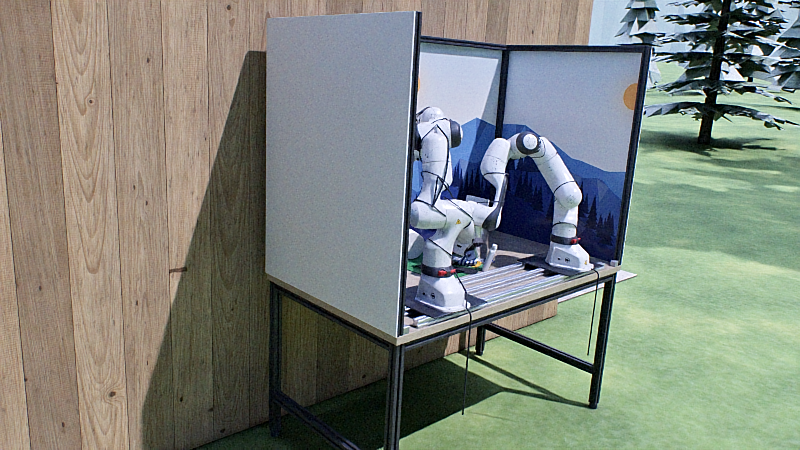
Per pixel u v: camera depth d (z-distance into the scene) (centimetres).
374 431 300.3
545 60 334.4
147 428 261.2
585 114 320.7
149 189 241.1
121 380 249.4
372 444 289.7
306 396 316.0
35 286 221.2
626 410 332.4
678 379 371.2
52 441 236.3
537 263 297.9
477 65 339.4
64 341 231.7
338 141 224.9
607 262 319.3
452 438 298.0
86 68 217.7
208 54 245.7
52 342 228.9
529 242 350.4
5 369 220.2
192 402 273.0
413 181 324.7
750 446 304.9
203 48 243.8
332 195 231.4
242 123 261.5
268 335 292.6
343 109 220.6
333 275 236.9
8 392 222.4
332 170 229.6
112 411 249.6
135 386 253.9
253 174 269.9
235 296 276.4
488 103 352.0
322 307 246.0
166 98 238.3
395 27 196.5
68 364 234.3
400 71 197.1
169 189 246.4
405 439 295.1
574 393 347.6
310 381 315.7
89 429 244.8
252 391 293.1
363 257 222.1
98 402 245.0
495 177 278.3
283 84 246.8
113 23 220.5
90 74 218.9
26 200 213.7
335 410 316.9
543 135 340.8
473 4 337.7
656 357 399.8
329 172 231.1
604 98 312.0
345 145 222.2
